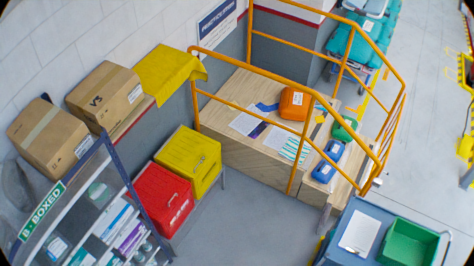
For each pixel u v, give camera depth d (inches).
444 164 137.82
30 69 53.97
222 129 123.90
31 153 47.37
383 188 131.35
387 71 174.77
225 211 125.91
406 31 200.79
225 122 125.88
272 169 122.68
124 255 78.88
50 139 49.13
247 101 132.29
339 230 84.47
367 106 158.61
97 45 68.18
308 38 127.96
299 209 126.41
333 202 120.74
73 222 61.04
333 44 139.43
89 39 65.19
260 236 119.89
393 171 136.23
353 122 130.18
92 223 61.20
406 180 133.37
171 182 98.72
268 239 119.17
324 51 152.91
